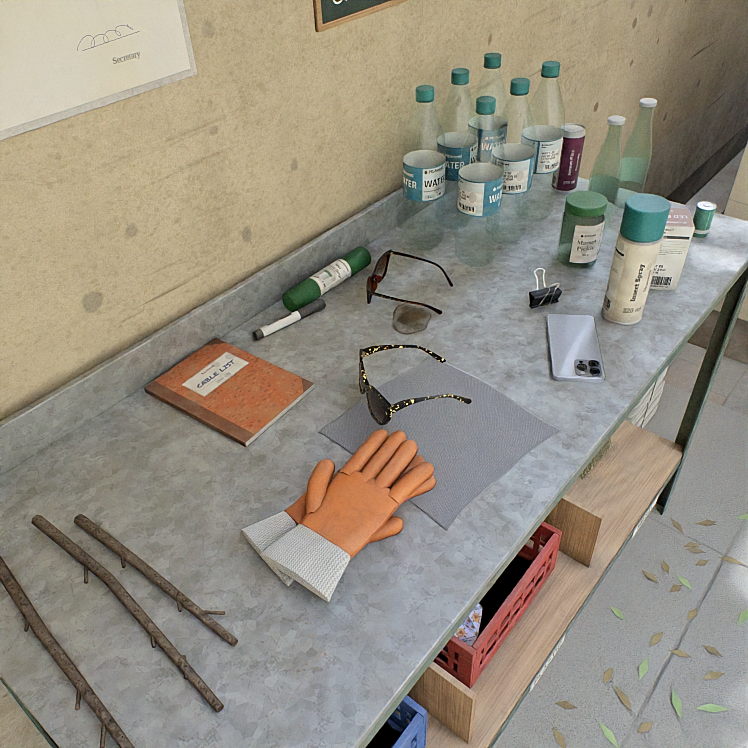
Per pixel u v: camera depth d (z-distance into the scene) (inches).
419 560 32.23
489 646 50.99
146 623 29.91
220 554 32.92
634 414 75.88
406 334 45.38
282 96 43.78
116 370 40.33
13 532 34.43
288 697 27.69
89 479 36.85
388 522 33.11
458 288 49.23
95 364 40.88
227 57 39.60
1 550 33.65
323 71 45.63
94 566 32.15
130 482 36.57
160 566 32.56
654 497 65.39
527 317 46.28
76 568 32.68
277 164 45.69
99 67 34.07
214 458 37.63
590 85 77.01
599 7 71.43
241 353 43.95
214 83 39.60
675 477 70.59
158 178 39.19
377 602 30.68
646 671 61.69
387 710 28.35
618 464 67.84
